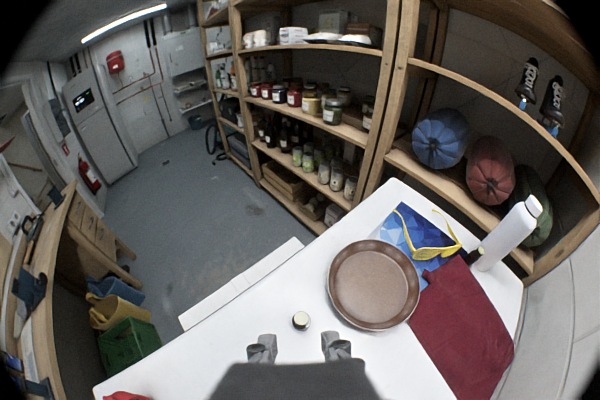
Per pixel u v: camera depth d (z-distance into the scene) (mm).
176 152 2347
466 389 160
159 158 2288
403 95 443
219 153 2219
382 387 206
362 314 288
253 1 569
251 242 1382
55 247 318
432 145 455
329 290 297
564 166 204
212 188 1781
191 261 1263
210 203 1646
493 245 274
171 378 199
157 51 1629
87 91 942
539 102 220
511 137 418
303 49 983
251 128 1297
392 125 509
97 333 629
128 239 1361
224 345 256
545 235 230
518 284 272
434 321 267
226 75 1258
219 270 1229
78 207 614
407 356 235
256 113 1331
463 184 516
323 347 110
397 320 265
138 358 666
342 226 417
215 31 1492
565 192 209
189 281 1159
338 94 895
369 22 585
